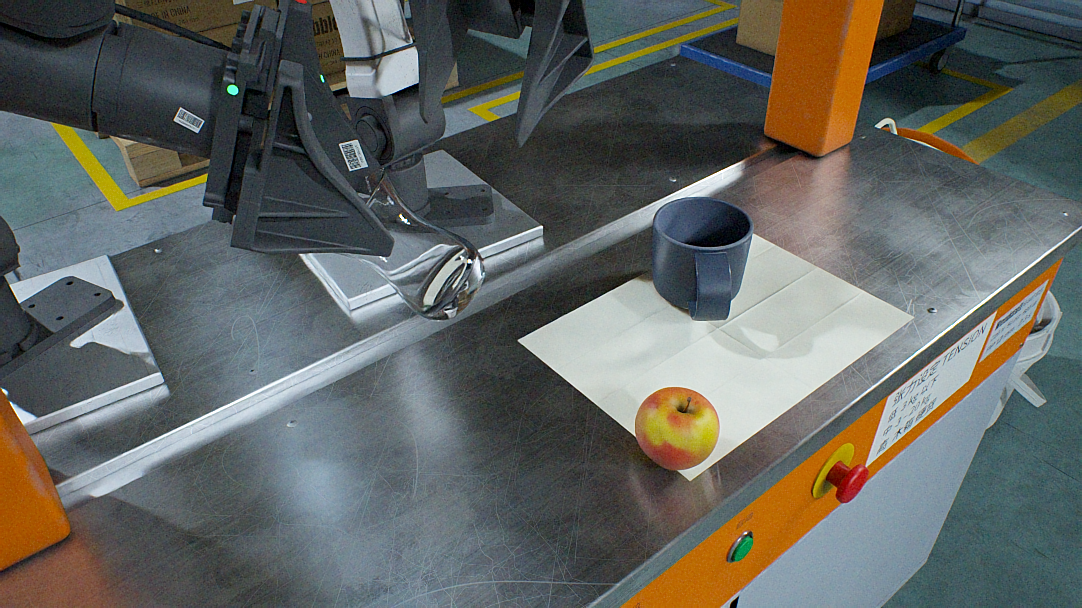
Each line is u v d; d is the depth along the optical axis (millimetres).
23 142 2790
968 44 3299
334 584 531
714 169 966
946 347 739
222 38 2541
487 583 529
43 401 658
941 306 747
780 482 672
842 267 800
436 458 616
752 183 937
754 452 613
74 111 387
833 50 901
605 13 3718
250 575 538
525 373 689
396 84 753
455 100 2981
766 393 662
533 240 853
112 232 2307
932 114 2787
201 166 2602
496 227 851
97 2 357
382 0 724
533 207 906
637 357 701
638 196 920
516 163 991
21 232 2320
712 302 683
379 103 747
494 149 1022
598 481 594
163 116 395
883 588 1156
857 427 733
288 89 386
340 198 429
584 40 509
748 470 599
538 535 558
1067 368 1763
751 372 683
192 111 396
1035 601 1325
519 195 928
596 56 3295
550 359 702
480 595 522
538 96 511
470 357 707
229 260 837
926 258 809
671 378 679
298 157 409
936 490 1072
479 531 562
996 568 1376
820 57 917
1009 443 1597
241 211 403
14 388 671
